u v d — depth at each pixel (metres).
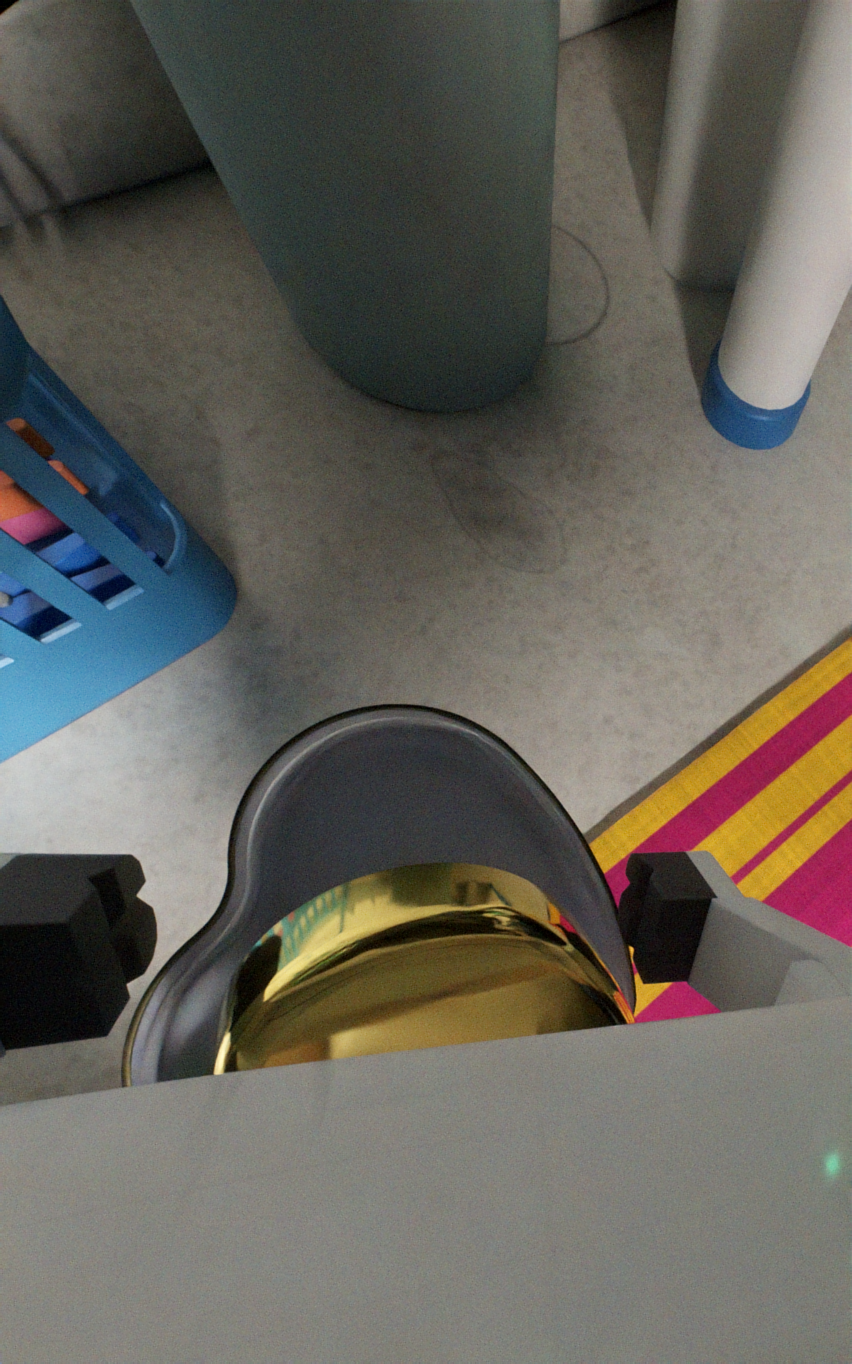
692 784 0.231
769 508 0.267
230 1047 0.064
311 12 0.142
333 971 0.064
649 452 0.261
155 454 0.222
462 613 0.231
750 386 0.247
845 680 0.253
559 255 0.273
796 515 0.269
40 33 0.199
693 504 0.260
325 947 0.064
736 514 0.263
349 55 0.148
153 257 0.236
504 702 0.227
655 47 0.306
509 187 0.186
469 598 0.233
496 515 0.242
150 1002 0.080
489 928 0.071
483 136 0.171
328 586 0.224
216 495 0.223
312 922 0.068
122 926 0.077
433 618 0.229
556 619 0.238
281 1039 0.064
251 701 0.210
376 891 0.070
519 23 0.160
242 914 0.081
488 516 0.241
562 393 0.259
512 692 0.228
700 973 0.099
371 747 0.093
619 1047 0.052
